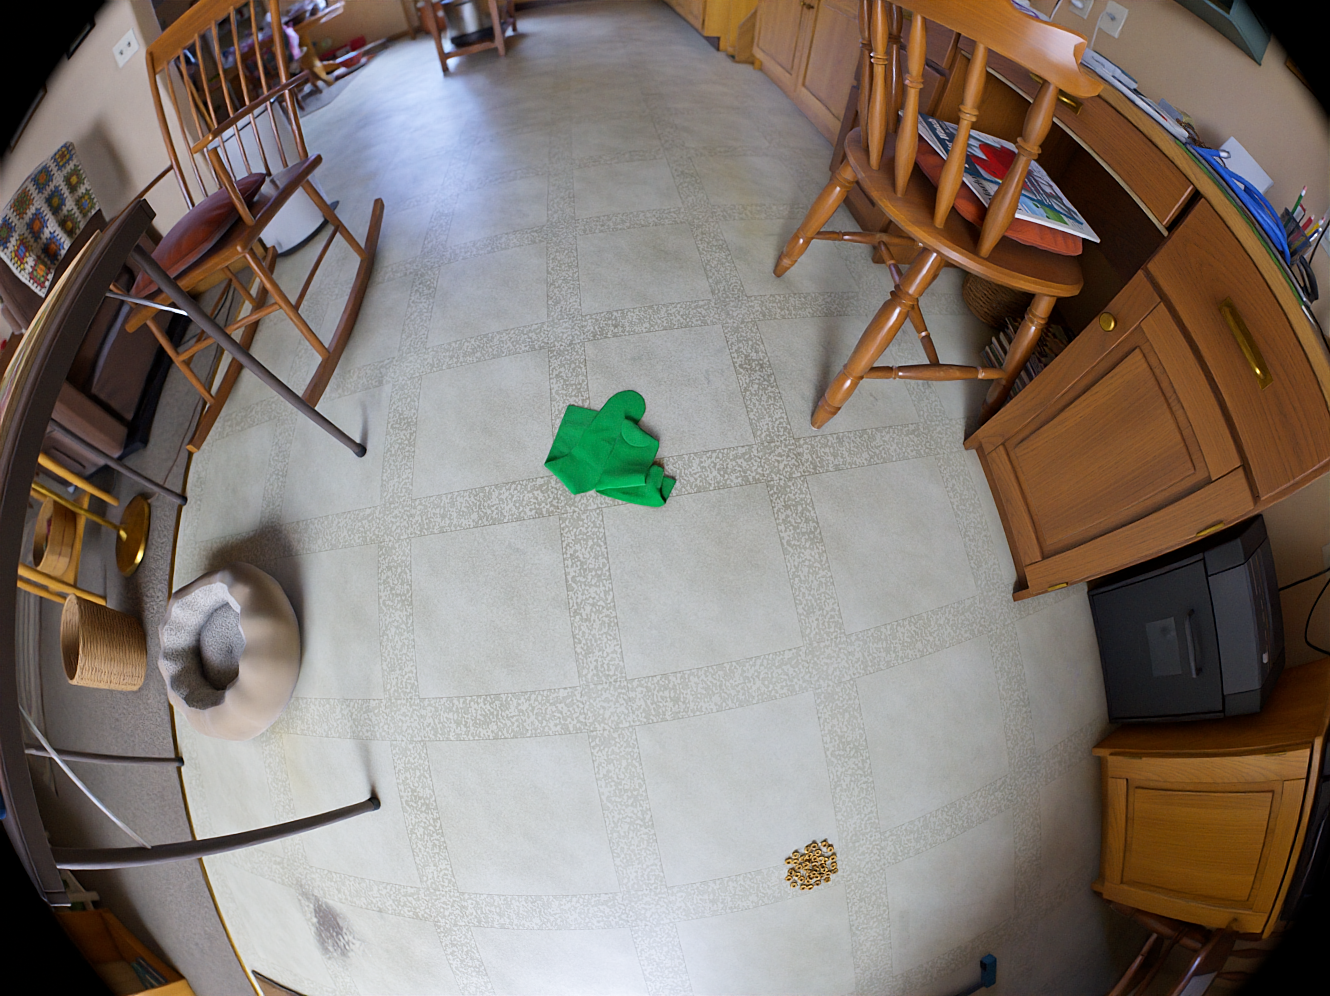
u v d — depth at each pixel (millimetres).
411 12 2310
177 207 736
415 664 712
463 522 808
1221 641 380
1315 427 124
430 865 575
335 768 624
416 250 1085
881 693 712
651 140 1287
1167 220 272
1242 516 259
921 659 731
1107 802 567
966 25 220
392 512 810
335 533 791
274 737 628
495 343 953
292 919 459
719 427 884
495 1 1422
